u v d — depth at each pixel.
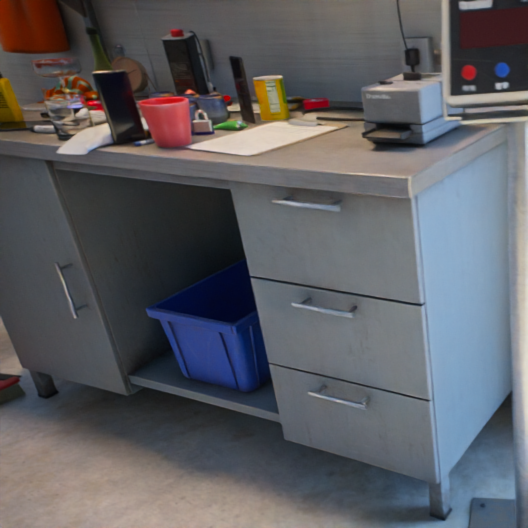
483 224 1.684
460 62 1.166
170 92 1.988
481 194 1.646
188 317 1.955
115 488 2.007
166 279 2.253
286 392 1.828
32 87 2.774
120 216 2.079
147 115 1.635
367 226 1.455
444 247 1.523
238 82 1.860
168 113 1.627
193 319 1.946
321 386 1.751
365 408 1.645
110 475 2.062
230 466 2.044
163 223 2.210
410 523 1.773
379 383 1.645
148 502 1.940
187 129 1.676
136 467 2.083
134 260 2.141
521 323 1.391
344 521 1.799
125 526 1.866
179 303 2.113
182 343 2.052
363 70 2.046
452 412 1.707
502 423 2.118
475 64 1.163
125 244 2.107
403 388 1.614
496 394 1.952
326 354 1.690
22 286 2.195
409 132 1.493
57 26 2.479
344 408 1.745
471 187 1.592
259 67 2.221
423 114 1.482
